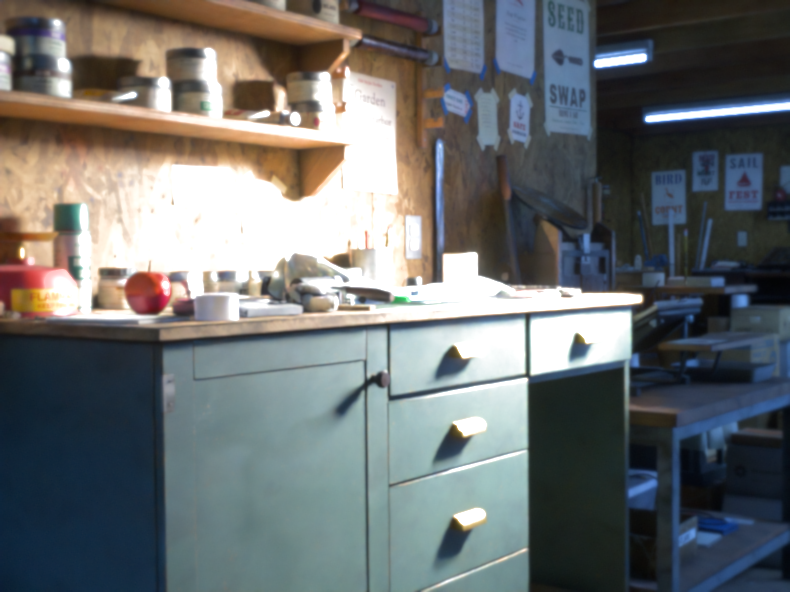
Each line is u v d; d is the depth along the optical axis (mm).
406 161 2928
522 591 2259
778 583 3352
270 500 1669
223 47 2401
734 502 3569
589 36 3724
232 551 1608
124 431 1547
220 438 1585
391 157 2872
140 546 1535
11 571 1728
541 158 3485
